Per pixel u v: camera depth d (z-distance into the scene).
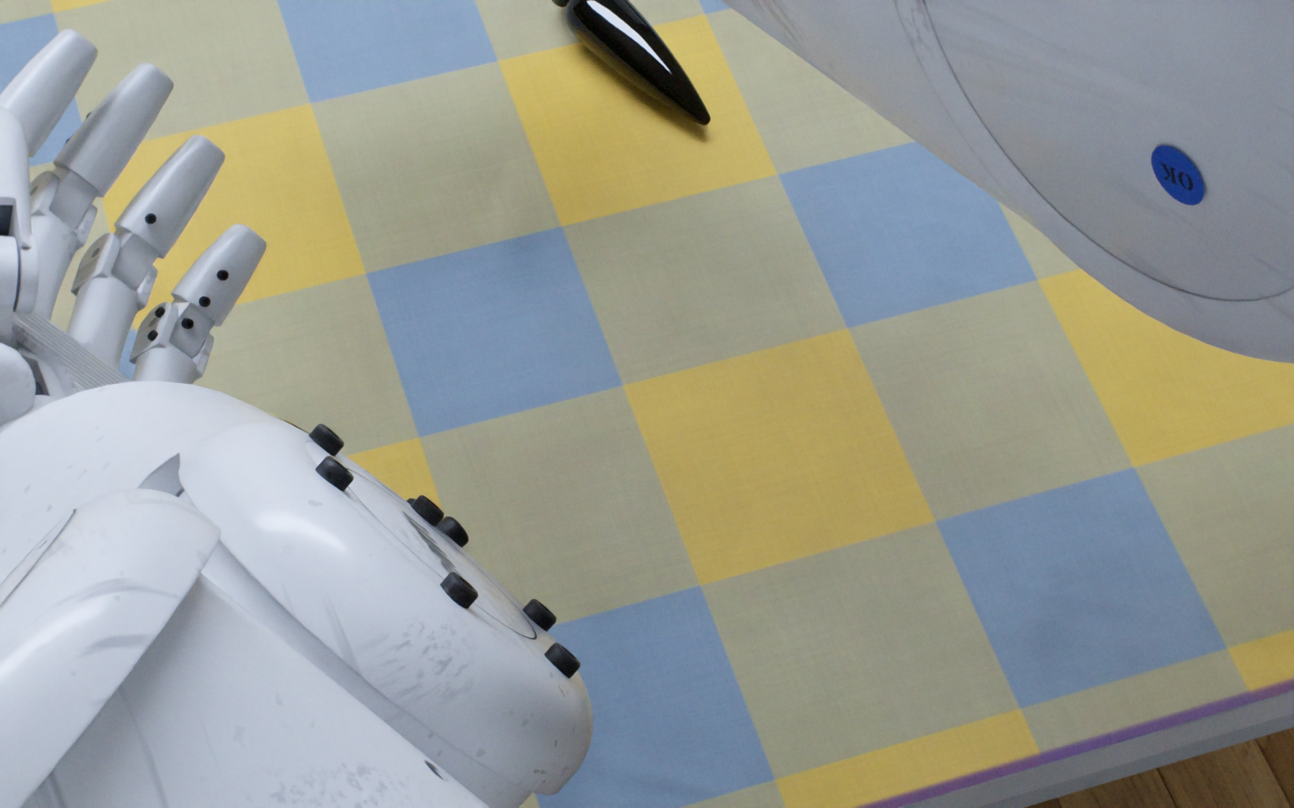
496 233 0.851
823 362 0.823
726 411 0.811
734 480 0.796
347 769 0.289
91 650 0.268
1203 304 0.273
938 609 0.771
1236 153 0.251
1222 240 0.262
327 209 0.855
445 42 0.900
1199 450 0.807
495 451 0.801
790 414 0.811
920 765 0.741
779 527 0.787
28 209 0.452
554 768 0.357
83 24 0.901
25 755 0.261
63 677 0.266
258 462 0.352
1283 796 1.533
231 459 0.354
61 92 0.547
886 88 0.313
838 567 0.779
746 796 0.734
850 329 0.831
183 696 0.279
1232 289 0.266
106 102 0.560
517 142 0.874
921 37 0.289
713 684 0.755
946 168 0.872
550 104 0.884
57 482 0.404
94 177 0.557
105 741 0.271
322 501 0.346
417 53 0.897
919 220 0.858
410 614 0.338
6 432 0.419
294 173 0.864
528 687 0.349
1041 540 0.786
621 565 0.778
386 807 0.290
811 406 0.813
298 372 0.816
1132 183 0.270
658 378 0.818
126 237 0.563
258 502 0.344
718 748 0.743
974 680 0.757
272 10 0.907
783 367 0.822
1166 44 0.250
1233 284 0.266
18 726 0.262
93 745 0.271
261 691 0.288
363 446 0.801
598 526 0.785
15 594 0.276
